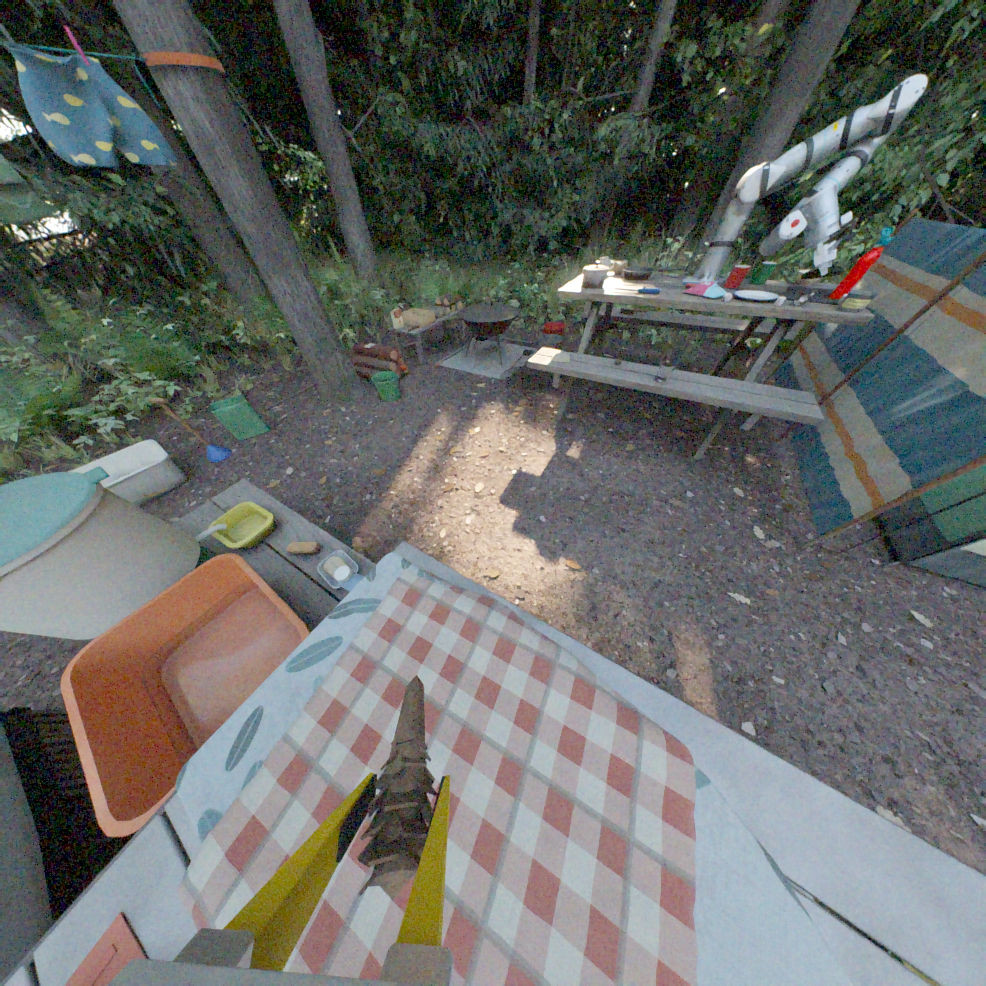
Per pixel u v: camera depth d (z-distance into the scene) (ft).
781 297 3.938
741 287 4.798
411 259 18.009
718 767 0.891
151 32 3.363
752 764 0.892
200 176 8.423
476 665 0.890
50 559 1.489
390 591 1.065
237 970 0.185
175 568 2.069
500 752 0.747
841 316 3.697
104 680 1.645
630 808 0.670
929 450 2.975
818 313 3.780
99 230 7.427
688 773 0.701
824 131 3.551
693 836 0.636
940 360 3.251
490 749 0.751
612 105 14.391
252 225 4.742
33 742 1.986
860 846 0.775
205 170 4.331
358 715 0.813
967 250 3.541
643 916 0.568
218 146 4.073
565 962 0.541
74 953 0.708
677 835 0.639
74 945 0.716
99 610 1.745
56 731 2.308
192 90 3.703
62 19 5.439
